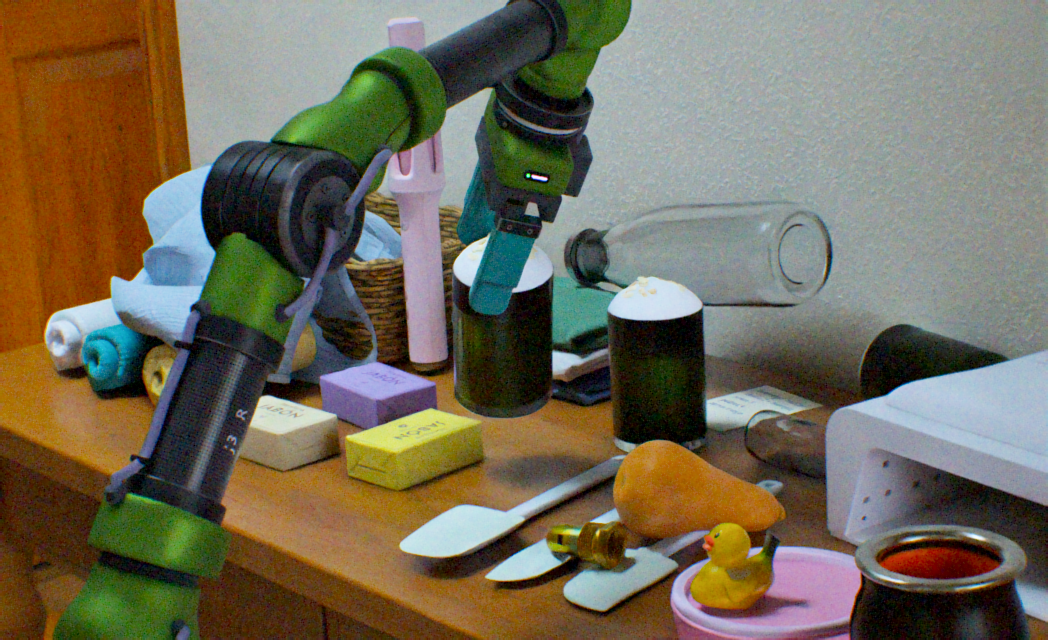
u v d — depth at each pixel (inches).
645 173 78.82
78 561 75.99
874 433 57.31
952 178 67.89
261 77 97.16
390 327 77.40
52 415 74.68
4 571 81.02
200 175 80.84
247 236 49.70
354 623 62.72
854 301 72.18
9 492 79.24
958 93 67.01
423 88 52.45
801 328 74.35
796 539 59.64
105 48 144.57
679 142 77.10
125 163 146.61
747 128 74.35
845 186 71.42
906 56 68.29
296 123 50.93
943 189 68.26
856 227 71.43
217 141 101.19
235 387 49.01
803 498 62.67
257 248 49.44
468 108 86.05
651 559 57.98
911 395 57.18
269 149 50.18
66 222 144.52
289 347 74.42
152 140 104.79
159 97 103.17
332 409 72.59
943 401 56.28
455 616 55.86
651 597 56.32
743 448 67.19
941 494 60.79
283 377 74.93
